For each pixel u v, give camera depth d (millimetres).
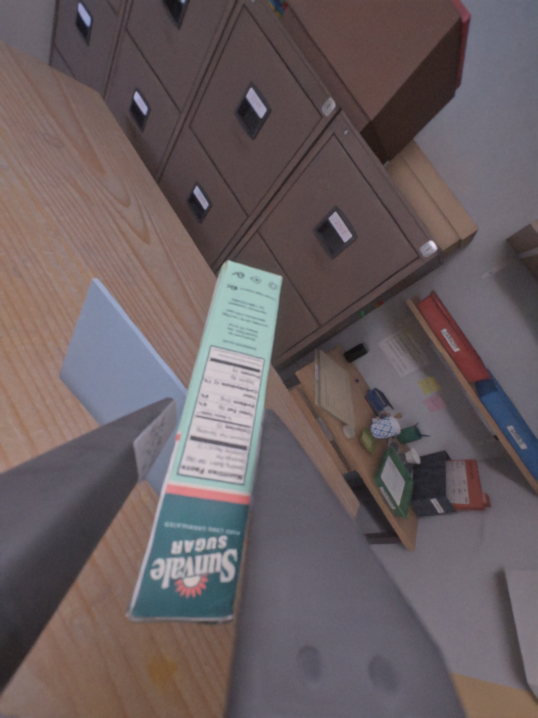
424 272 871
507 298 1012
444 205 801
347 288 713
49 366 416
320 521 68
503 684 563
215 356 134
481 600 723
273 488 77
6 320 407
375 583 54
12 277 441
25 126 608
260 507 71
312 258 742
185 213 948
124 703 308
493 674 585
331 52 616
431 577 858
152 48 835
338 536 64
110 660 316
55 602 64
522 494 942
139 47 860
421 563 922
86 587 331
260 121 738
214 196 860
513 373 1066
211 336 138
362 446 1043
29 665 277
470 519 970
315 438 789
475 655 629
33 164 574
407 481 1130
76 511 69
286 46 632
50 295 468
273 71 663
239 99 730
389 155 802
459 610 731
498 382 1102
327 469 759
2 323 401
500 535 854
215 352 135
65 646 299
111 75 958
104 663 312
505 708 533
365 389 1329
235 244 872
